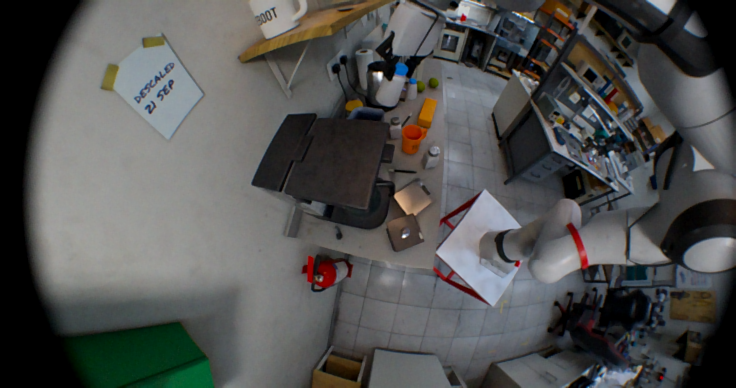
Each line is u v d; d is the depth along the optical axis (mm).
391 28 179
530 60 1636
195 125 142
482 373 832
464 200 1488
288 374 408
